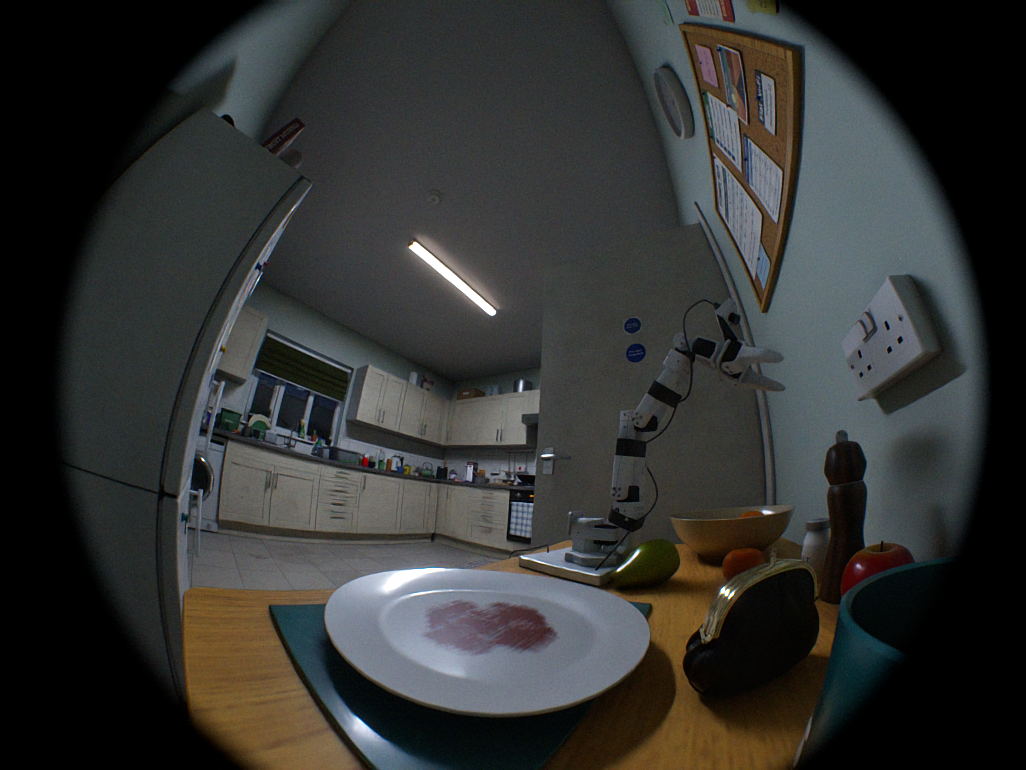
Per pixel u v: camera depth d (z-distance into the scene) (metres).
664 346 0.968
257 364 2.303
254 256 0.566
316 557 1.822
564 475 1.043
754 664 0.076
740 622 0.093
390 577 0.241
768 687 0.068
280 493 1.959
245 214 0.511
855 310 0.200
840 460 0.162
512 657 0.140
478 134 1.212
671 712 0.078
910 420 0.114
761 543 0.315
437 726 0.072
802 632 0.078
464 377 4.905
